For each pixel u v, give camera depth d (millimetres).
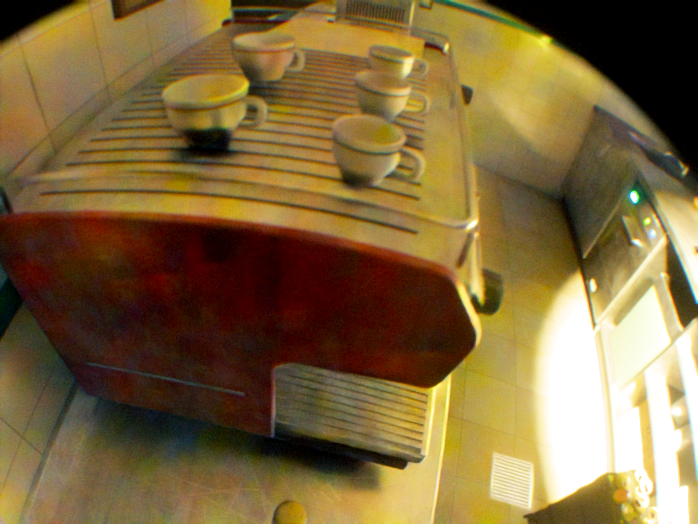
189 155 360
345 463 740
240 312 404
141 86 436
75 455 740
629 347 1593
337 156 316
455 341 360
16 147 358
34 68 302
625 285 1562
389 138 315
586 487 1214
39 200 345
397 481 731
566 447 1740
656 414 1362
